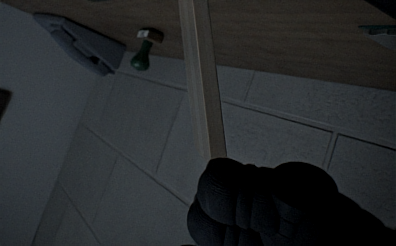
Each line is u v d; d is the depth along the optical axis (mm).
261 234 101
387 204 470
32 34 1336
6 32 1300
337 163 542
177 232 761
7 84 1308
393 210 463
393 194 469
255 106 712
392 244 57
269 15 387
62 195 1294
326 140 569
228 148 730
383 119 512
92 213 1076
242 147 702
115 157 1086
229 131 745
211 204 93
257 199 89
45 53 1357
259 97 712
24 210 1347
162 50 926
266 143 659
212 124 187
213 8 433
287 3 338
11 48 1310
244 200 90
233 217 92
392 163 483
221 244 104
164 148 904
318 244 80
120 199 982
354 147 530
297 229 84
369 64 426
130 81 1185
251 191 90
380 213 473
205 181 95
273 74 705
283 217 87
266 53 556
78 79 1409
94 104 1356
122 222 935
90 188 1143
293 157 605
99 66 1059
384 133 504
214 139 186
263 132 674
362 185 503
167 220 800
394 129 496
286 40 452
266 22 413
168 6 498
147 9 558
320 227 81
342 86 580
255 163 663
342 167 534
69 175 1307
